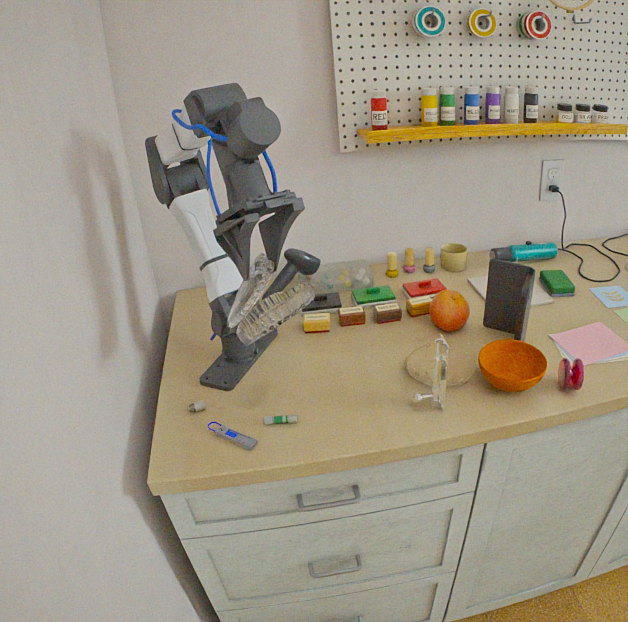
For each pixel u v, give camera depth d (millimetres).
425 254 1223
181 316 1153
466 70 1055
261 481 766
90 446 665
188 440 813
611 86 1104
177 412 873
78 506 581
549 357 918
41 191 607
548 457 899
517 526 1013
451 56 1035
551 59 1057
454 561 1036
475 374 898
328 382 916
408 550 989
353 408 852
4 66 500
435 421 808
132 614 665
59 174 675
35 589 424
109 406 777
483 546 1019
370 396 874
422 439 777
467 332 1012
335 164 1172
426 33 954
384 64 1030
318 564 968
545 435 851
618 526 1110
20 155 546
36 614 412
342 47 1001
